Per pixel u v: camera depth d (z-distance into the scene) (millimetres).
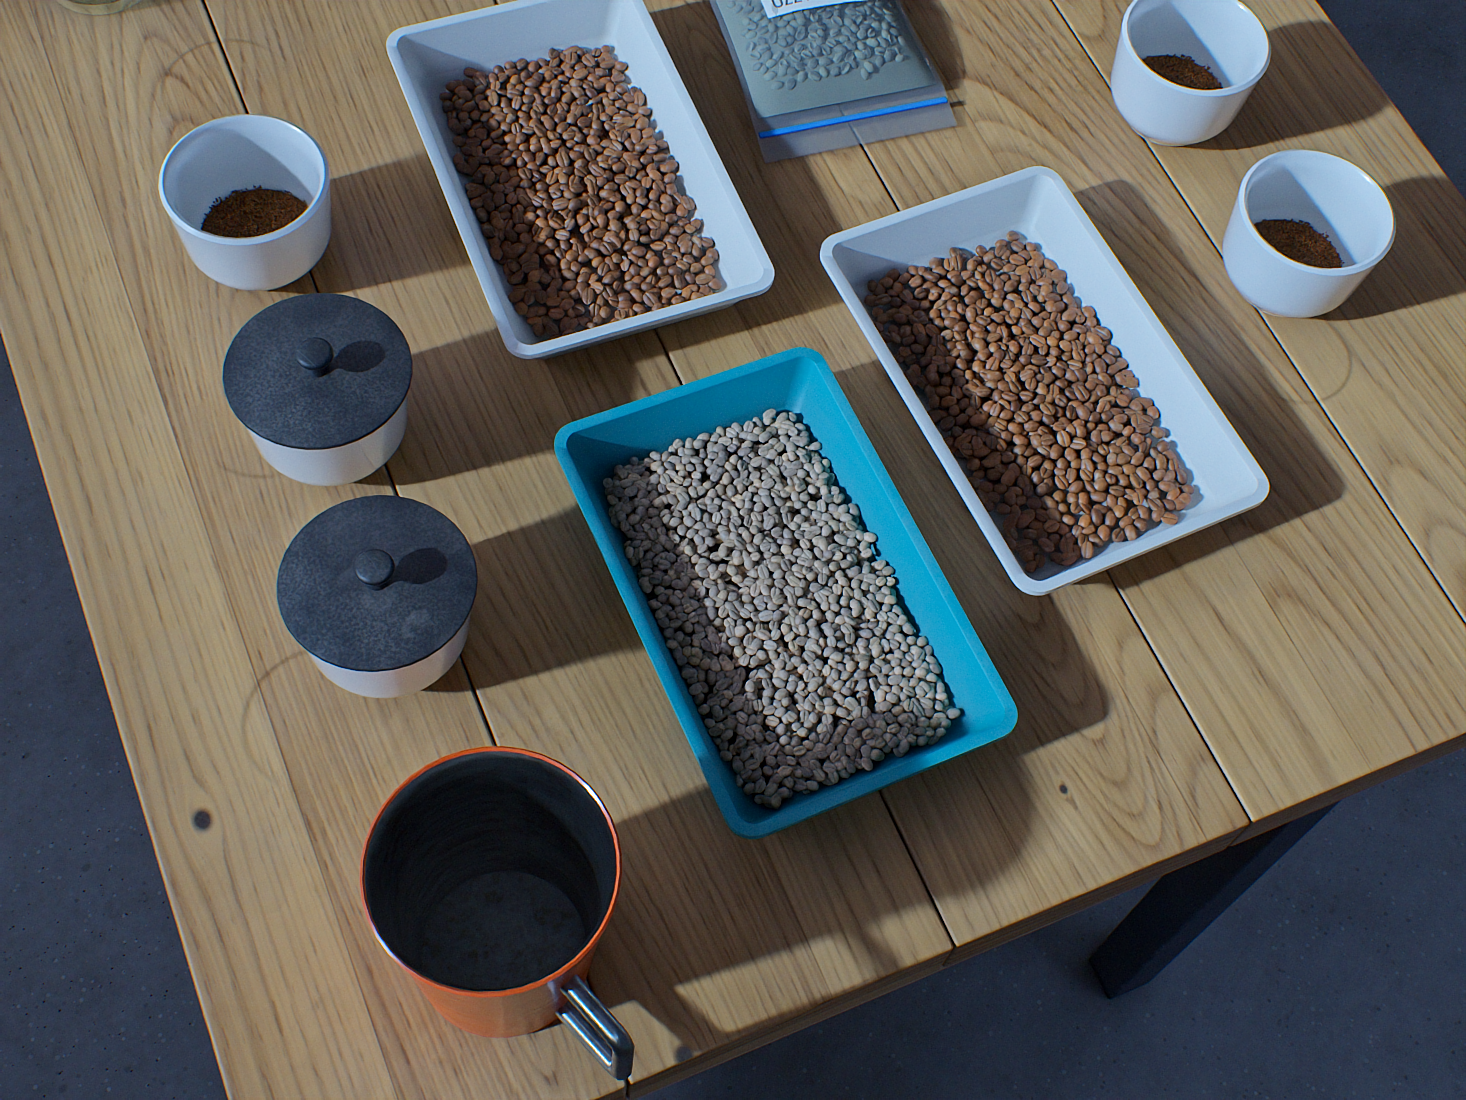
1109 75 1105
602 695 887
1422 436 997
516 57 1066
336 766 859
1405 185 1082
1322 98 1110
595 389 970
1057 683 909
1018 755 889
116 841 1765
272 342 887
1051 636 921
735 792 856
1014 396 969
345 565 833
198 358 960
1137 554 909
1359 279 979
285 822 844
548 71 1060
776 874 851
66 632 1864
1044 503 947
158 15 1069
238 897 826
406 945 776
